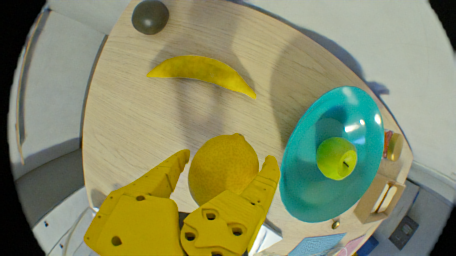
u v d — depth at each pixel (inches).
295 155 9.24
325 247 12.27
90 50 24.75
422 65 2.54
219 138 3.87
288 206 7.46
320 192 9.48
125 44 7.54
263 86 8.75
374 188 9.92
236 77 7.51
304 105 9.08
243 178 3.41
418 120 6.53
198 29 7.87
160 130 8.83
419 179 20.72
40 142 11.39
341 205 8.32
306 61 8.59
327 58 8.60
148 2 4.92
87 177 9.07
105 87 7.96
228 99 8.77
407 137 11.21
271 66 8.56
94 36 23.14
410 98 5.93
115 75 7.90
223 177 3.28
